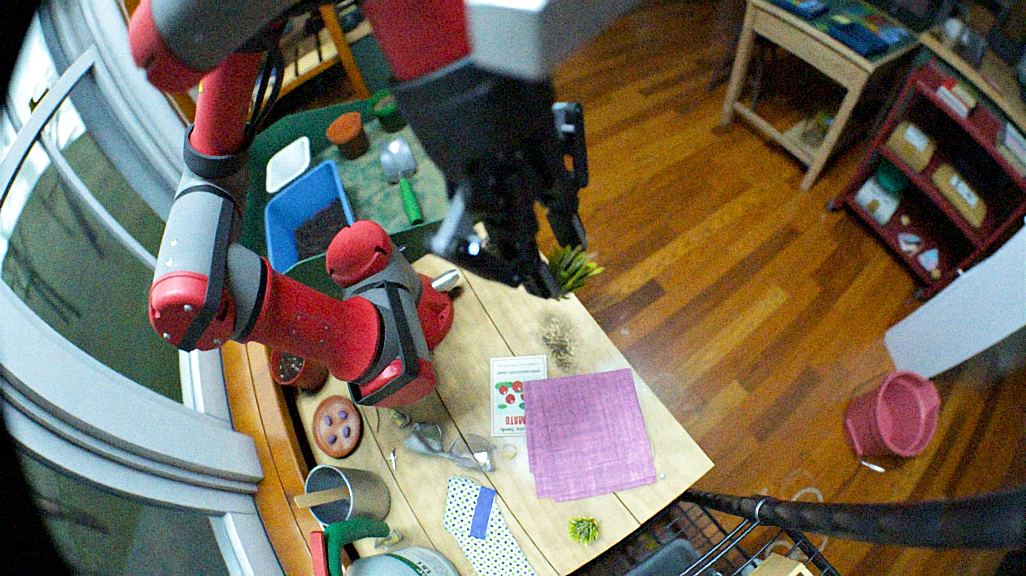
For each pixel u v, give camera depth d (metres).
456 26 0.126
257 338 0.221
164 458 0.190
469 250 0.182
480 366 0.541
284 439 0.392
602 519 0.433
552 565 0.398
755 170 1.830
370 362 0.320
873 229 1.653
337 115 0.763
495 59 0.100
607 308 1.458
